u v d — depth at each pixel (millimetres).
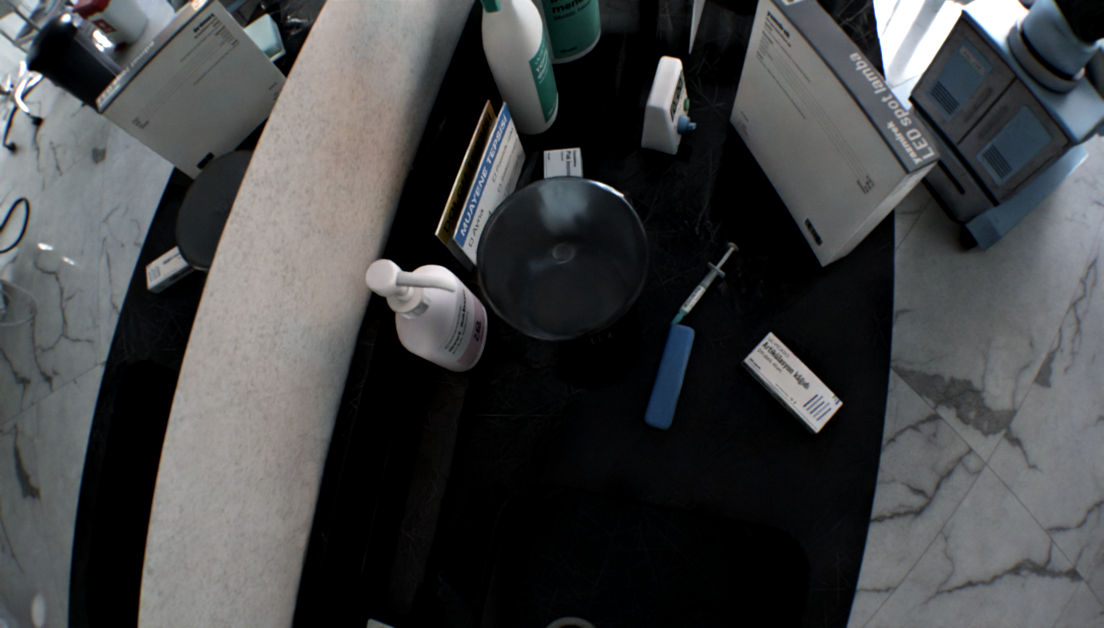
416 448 534
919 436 1217
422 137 532
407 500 521
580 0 538
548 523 655
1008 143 946
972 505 1137
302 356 407
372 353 478
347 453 457
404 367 548
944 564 1113
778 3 371
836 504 454
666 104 500
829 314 502
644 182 570
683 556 618
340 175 414
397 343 523
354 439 466
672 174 567
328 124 383
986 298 1269
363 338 482
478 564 494
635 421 507
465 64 551
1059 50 696
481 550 497
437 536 507
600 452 505
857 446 464
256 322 347
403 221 507
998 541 1092
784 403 475
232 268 315
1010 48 819
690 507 478
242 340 335
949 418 1212
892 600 1118
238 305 326
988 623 1034
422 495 520
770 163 526
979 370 1225
